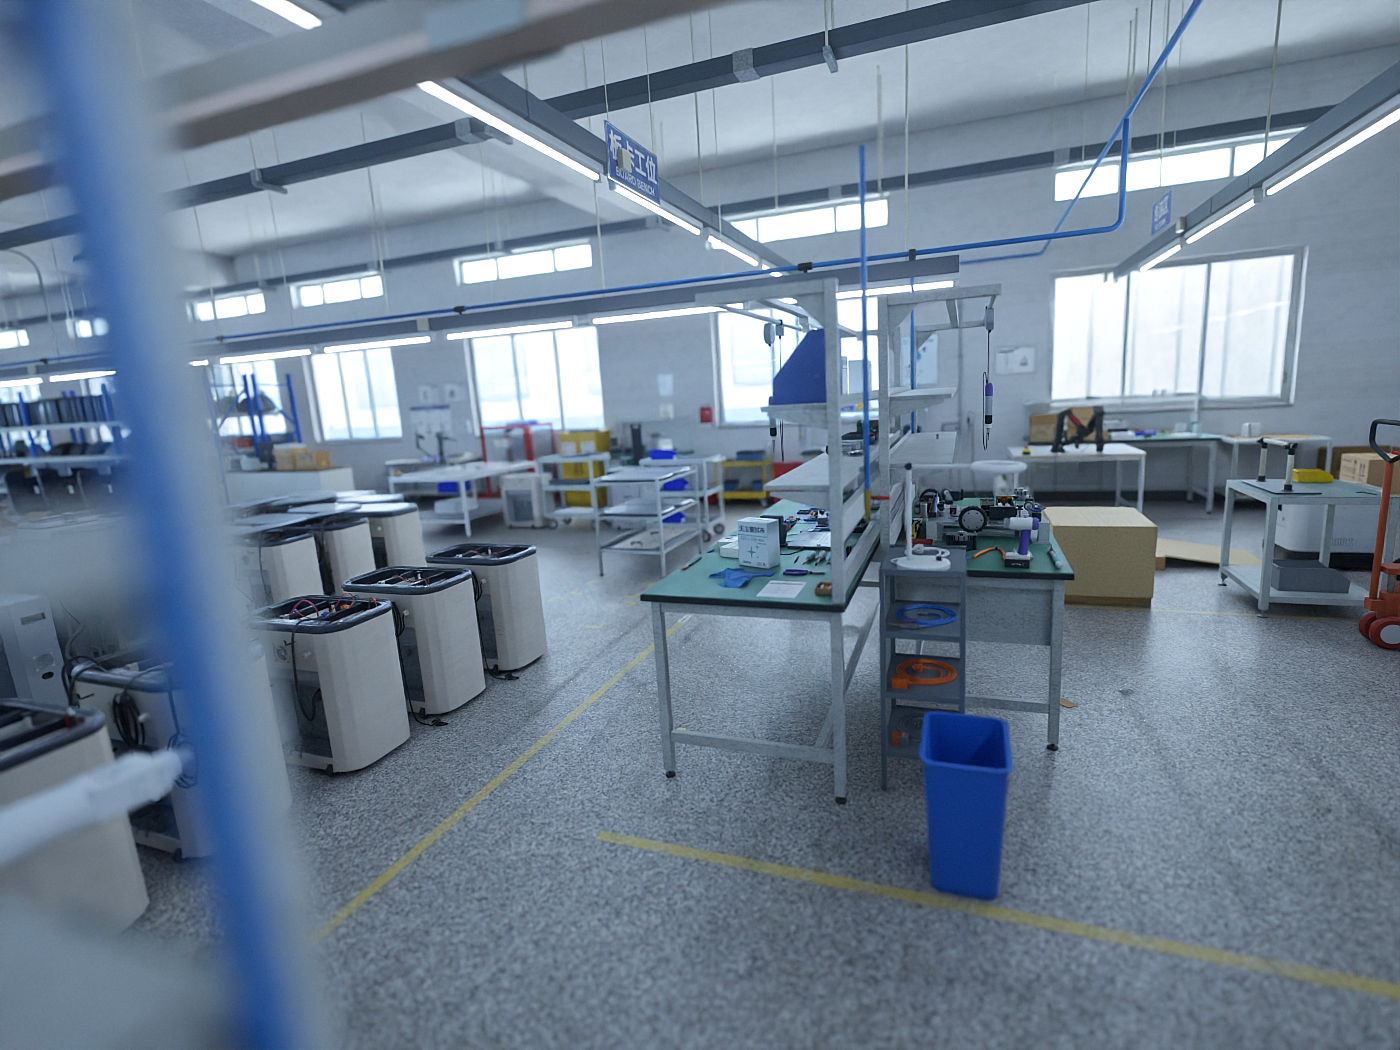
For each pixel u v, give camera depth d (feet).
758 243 18.639
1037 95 23.565
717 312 30.743
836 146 27.363
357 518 18.603
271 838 1.355
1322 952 5.907
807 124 24.928
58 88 0.801
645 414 32.571
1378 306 22.580
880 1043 5.332
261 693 1.333
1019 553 9.071
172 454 0.917
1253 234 23.343
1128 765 8.850
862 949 6.227
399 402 37.585
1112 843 7.417
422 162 26.422
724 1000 5.791
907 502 8.130
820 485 7.776
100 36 1.076
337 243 36.938
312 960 1.444
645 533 21.459
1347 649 11.925
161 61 17.939
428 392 36.751
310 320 38.654
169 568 0.914
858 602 16.080
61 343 46.757
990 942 6.219
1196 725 9.726
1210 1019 5.366
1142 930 6.250
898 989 5.796
